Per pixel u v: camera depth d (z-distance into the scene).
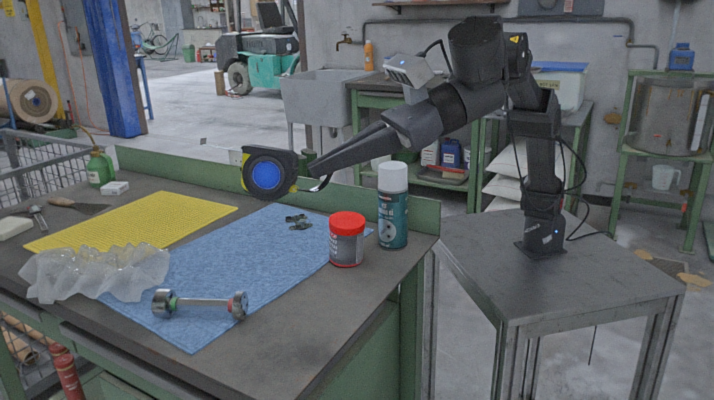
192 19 15.474
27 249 1.139
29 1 5.576
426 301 1.337
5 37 6.569
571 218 1.265
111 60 5.159
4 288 1.069
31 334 1.868
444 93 0.554
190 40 15.112
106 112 5.507
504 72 0.586
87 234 1.200
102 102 5.897
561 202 1.051
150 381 0.816
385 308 1.153
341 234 0.977
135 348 0.816
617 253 1.084
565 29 3.106
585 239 1.153
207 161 1.456
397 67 0.538
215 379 0.720
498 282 0.992
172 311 0.863
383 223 1.058
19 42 6.425
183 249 1.106
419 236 1.137
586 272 1.015
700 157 2.542
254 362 0.752
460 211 3.339
